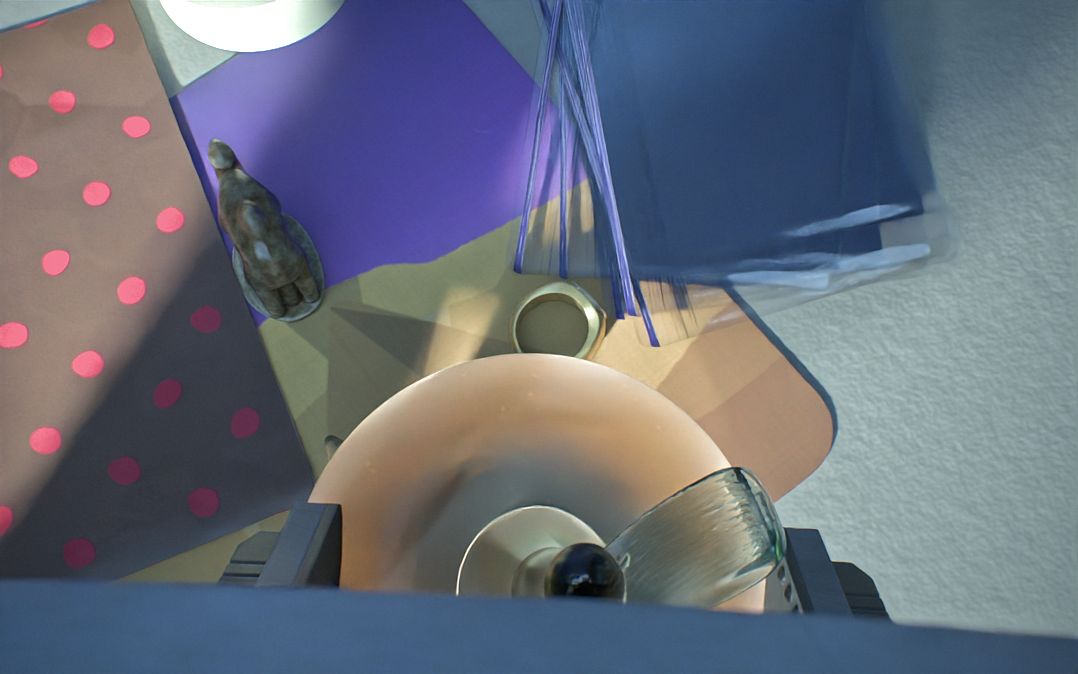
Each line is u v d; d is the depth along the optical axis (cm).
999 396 34.3
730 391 34.4
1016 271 35.5
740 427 34.1
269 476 33.8
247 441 34.2
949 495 33.5
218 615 5.3
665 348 34.9
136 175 37.0
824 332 35.0
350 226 36.4
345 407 34.6
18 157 37.3
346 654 5.1
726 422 34.2
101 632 5.2
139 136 37.4
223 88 38.0
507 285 35.7
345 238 36.3
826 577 20.2
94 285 35.9
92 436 34.4
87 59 38.3
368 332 35.3
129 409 34.6
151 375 34.9
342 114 37.6
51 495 33.9
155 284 35.8
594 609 5.4
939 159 36.7
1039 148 36.7
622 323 35.2
